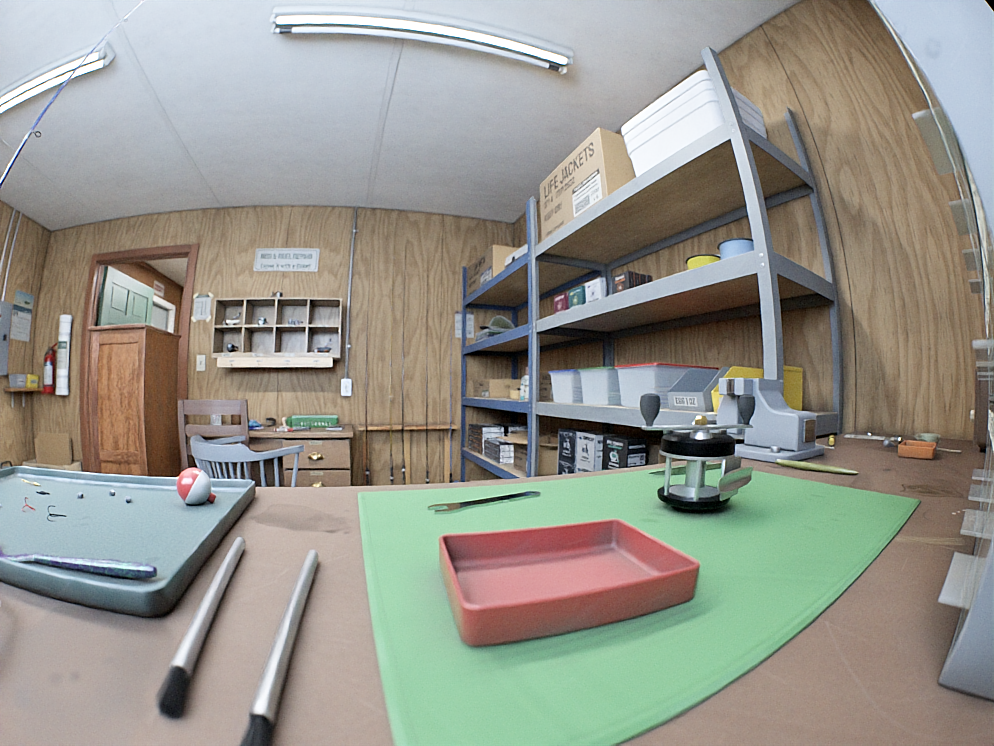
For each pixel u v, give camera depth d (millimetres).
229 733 72
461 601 134
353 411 2857
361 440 2878
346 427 2591
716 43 965
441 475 3069
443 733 85
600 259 1922
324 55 1191
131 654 89
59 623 83
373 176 2354
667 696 93
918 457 356
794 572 156
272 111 1514
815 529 206
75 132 1028
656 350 1672
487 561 209
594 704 96
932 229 471
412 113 1705
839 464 411
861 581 128
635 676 106
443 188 2586
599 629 140
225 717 78
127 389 1486
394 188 2555
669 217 1334
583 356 2258
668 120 980
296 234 2681
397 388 2954
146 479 293
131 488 283
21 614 72
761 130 874
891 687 54
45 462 1911
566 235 1547
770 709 75
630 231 1522
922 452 349
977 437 300
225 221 2494
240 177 2109
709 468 441
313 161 2082
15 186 1092
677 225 1396
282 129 1691
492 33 1109
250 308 2514
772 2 621
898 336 642
